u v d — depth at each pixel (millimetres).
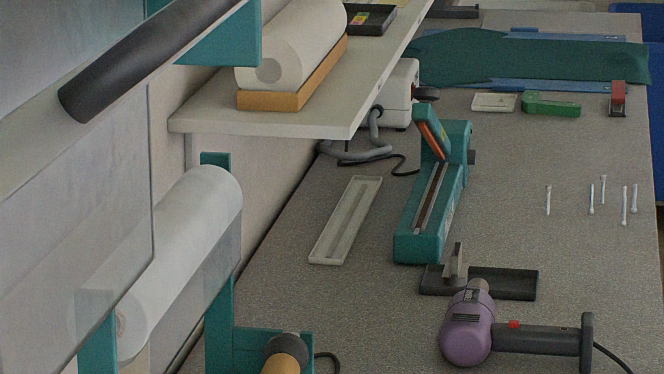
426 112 2654
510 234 2868
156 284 1682
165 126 2203
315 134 2174
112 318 1593
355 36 2739
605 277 2655
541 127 3583
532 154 3371
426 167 3060
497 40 4450
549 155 3363
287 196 3115
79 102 768
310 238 2848
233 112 2237
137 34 761
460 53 4285
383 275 2665
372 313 2501
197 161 2391
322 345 2377
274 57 2241
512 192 3112
